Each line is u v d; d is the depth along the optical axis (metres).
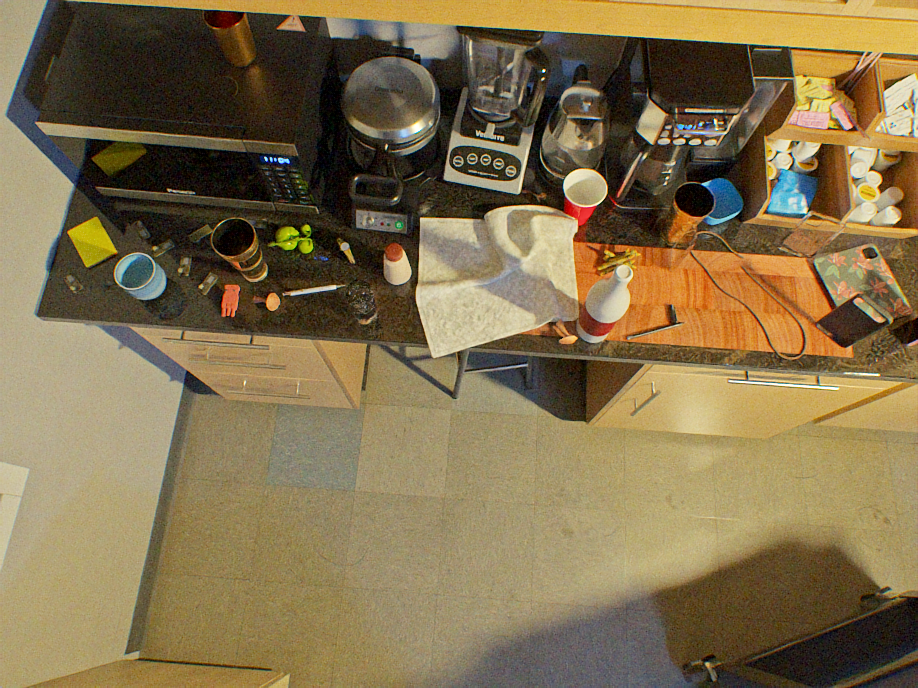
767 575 2.123
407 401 2.304
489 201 1.531
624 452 2.251
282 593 2.092
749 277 1.471
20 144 1.348
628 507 2.190
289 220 1.511
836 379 1.516
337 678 2.013
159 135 1.264
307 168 1.363
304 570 2.116
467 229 1.502
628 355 1.409
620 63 1.408
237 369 1.819
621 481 2.218
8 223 1.330
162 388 2.061
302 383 1.915
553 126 1.381
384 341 1.419
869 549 2.152
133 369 1.872
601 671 2.026
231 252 1.402
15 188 1.342
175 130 1.263
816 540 2.160
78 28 1.343
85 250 1.472
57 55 1.444
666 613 2.082
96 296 1.444
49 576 1.549
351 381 2.005
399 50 1.454
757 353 1.413
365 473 2.220
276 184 1.392
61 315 1.428
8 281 1.341
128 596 1.938
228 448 2.244
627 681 2.017
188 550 2.133
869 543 2.158
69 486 1.603
